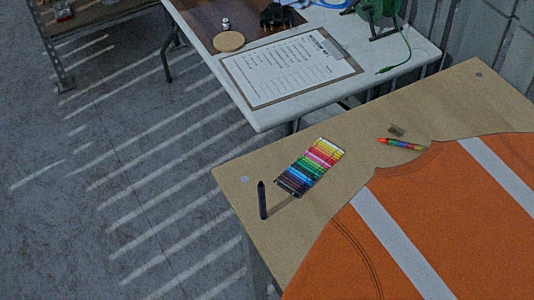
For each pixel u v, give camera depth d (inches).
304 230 36.11
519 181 37.61
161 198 76.96
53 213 75.93
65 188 79.06
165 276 68.25
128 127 87.27
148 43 102.97
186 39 103.08
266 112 47.31
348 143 41.28
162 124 87.30
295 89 48.94
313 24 56.16
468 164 39.00
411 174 38.74
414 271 33.27
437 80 45.85
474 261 33.42
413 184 37.95
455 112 43.05
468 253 33.86
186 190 77.75
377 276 33.22
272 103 47.90
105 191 78.32
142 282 67.76
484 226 35.19
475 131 41.49
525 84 44.14
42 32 85.85
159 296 66.30
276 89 49.06
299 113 47.65
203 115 88.22
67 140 86.02
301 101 48.06
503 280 32.30
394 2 51.93
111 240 72.37
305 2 58.68
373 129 42.17
